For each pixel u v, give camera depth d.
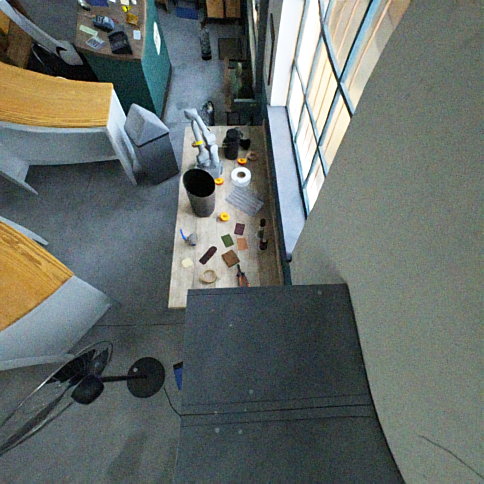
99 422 2.025
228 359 0.621
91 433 2.003
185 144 2.265
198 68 4.341
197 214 1.904
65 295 1.719
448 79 0.389
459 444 0.411
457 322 0.366
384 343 0.537
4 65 2.513
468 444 0.400
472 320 0.348
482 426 0.376
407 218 0.457
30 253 1.698
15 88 2.415
